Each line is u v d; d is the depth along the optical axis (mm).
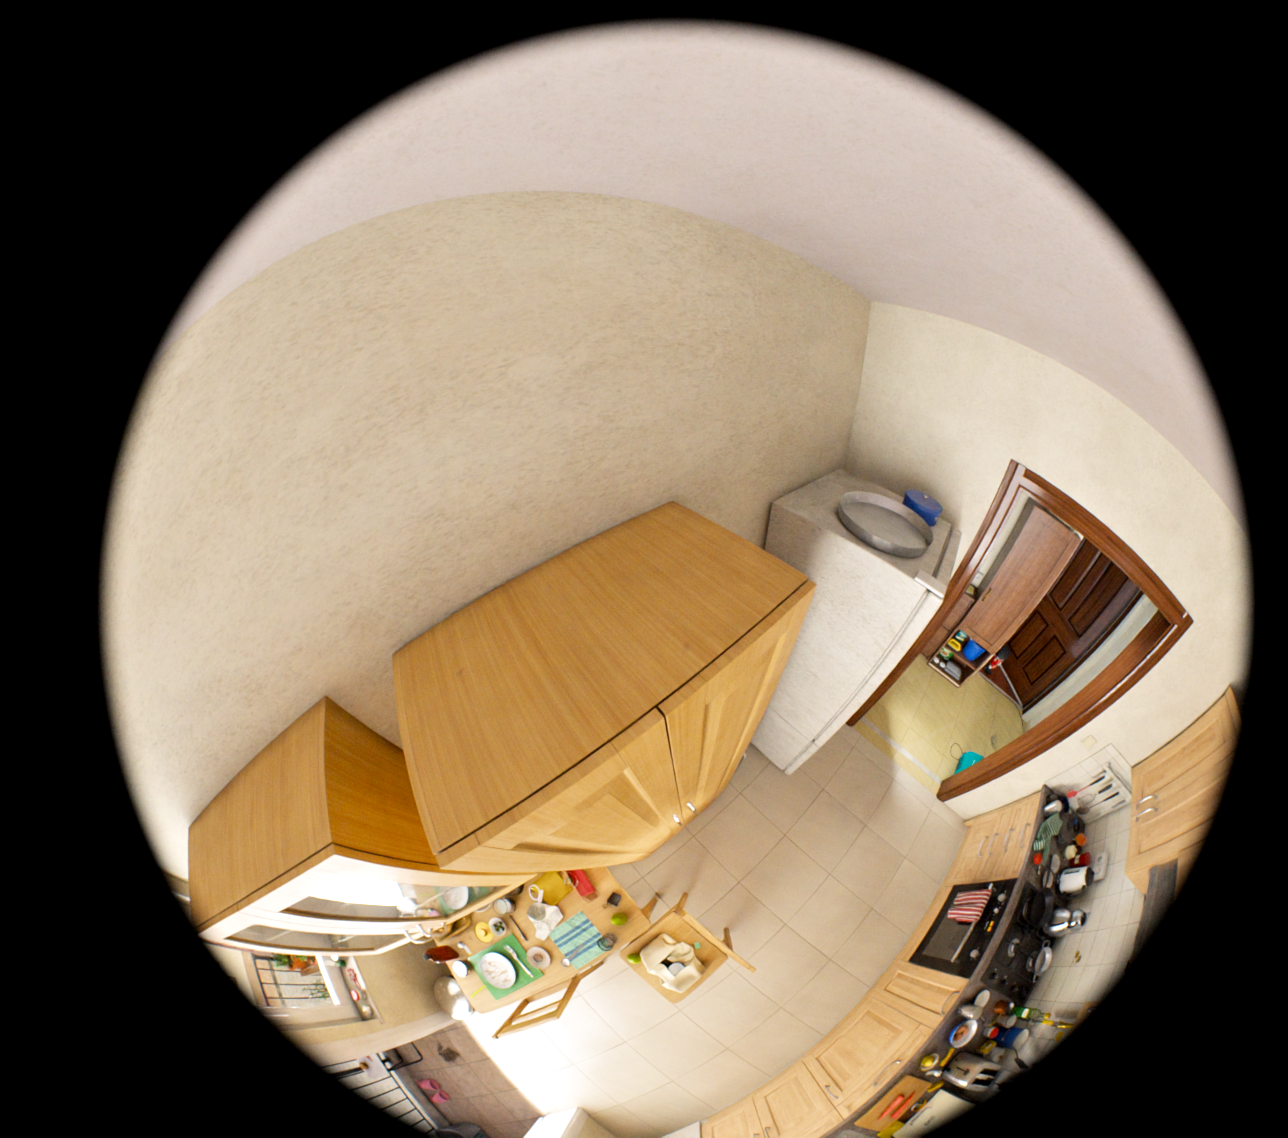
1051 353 307
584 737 344
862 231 258
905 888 1256
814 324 676
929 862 1335
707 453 731
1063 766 729
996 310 308
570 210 216
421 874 322
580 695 384
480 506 445
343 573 313
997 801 1181
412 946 733
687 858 1656
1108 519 390
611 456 567
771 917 1320
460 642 447
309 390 156
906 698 2330
